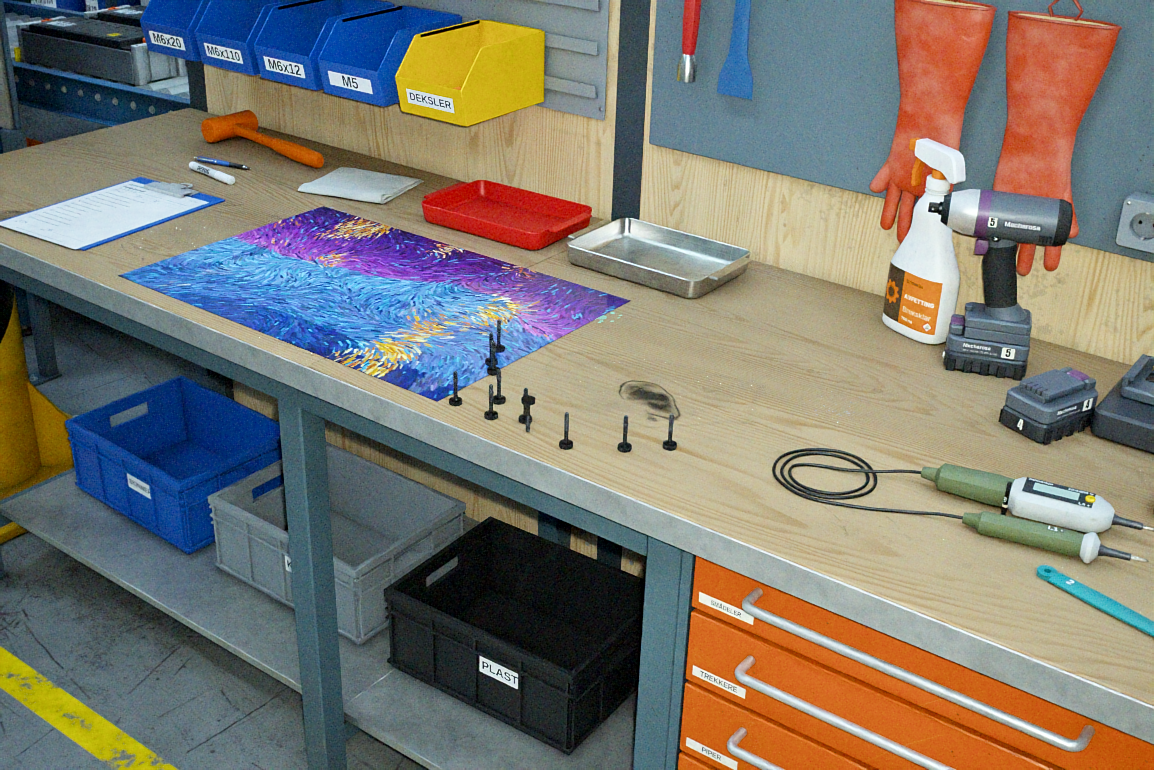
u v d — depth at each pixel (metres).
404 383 1.783
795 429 1.701
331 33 2.368
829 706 1.533
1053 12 1.794
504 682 2.216
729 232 2.252
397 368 1.823
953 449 1.666
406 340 1.906
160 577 2.604
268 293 2.046
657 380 1.817
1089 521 1.478
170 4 2.674
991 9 1.810
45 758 2.390
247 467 2.955
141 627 2.747
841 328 1.993
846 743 1.536
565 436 1.635
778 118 2.104
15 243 2.211
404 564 2.476
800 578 1.432
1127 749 1.317
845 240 2.124
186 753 2.417
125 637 2.715
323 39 2.387
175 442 3.056
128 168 2.591
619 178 2.350
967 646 1.332
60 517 2.786
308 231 2.296
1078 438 1.702
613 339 1.933
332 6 2.577
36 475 3.230
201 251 2.197
